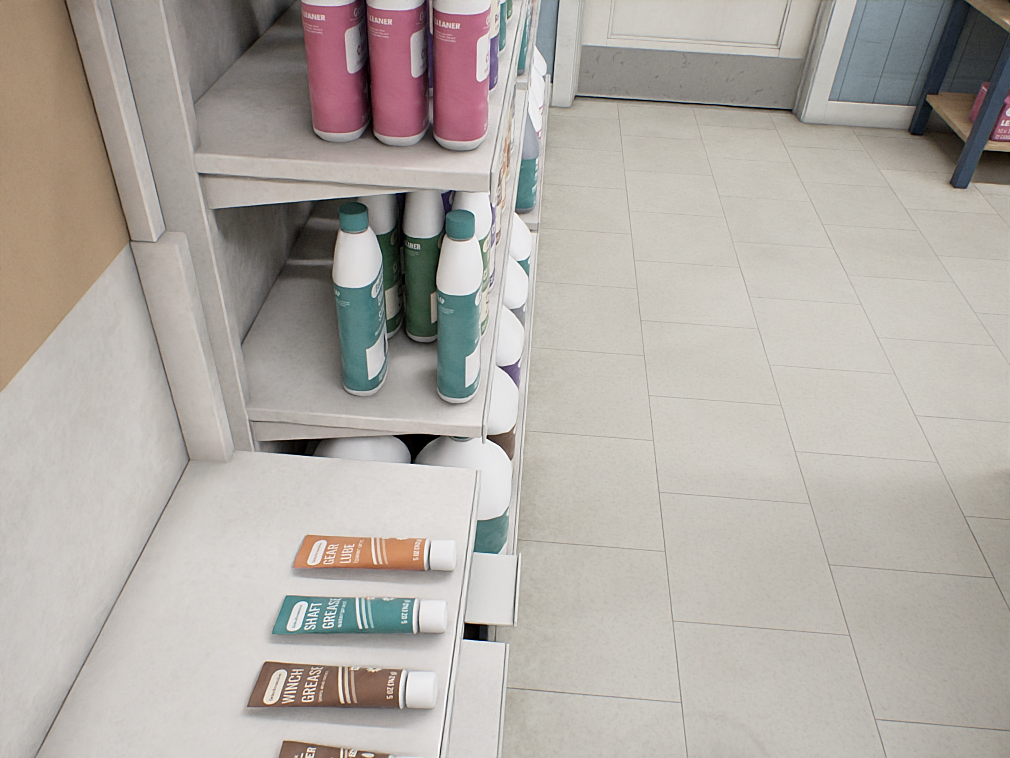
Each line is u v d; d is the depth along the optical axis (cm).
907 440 182.5
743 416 186.6
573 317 214.7
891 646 141.2
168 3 75.4
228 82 99.0
